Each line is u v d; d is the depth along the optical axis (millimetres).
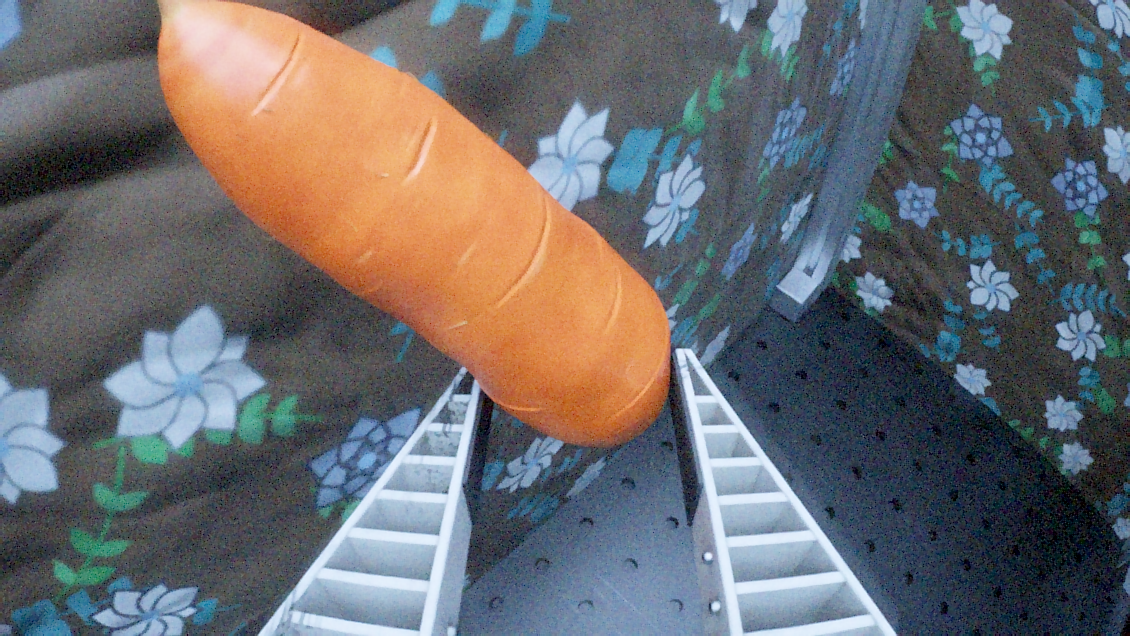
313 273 149
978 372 469
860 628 78
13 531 98
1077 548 356
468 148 82
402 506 109
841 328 555
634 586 421
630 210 255
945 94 346
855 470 467
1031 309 379
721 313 464
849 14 308
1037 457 431
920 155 402
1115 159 232
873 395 504
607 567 433
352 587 92
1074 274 320
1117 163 231
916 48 342
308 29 66
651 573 427
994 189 356
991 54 288
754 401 514
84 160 82
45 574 114
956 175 382
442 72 140
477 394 135
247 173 64
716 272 394
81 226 89
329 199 70
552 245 94
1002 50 277
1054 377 383
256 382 155
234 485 170
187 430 143
